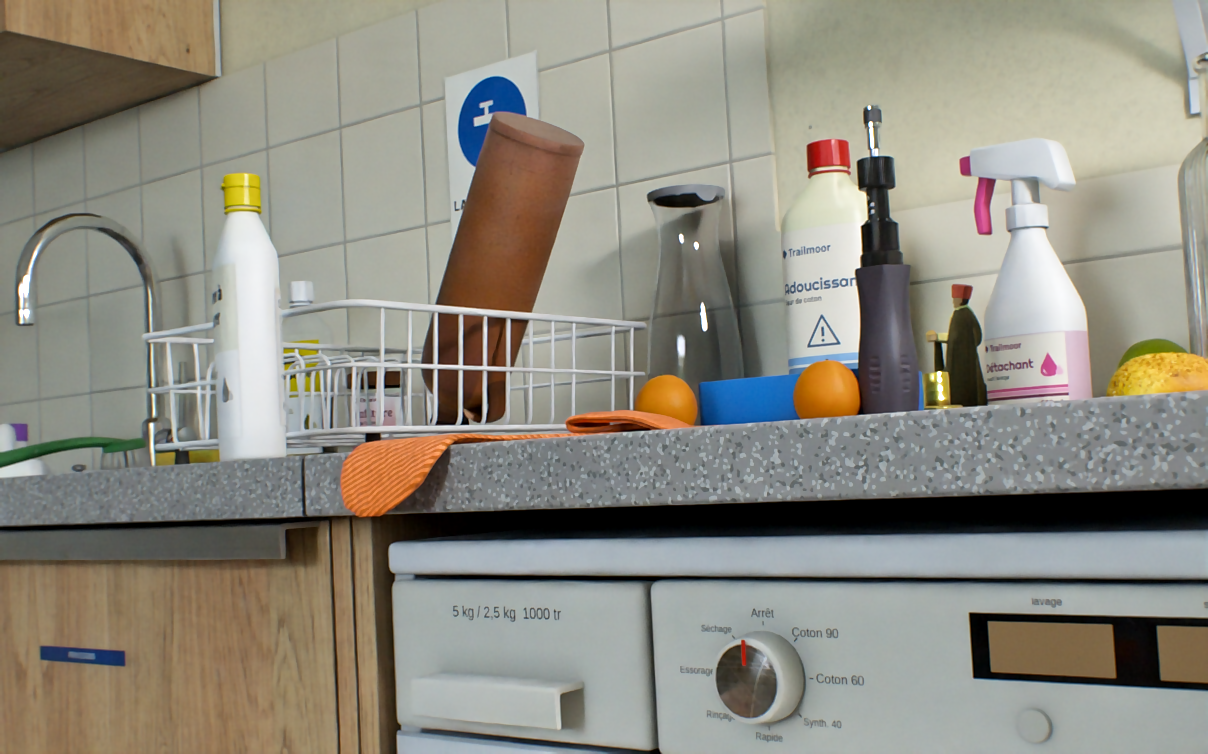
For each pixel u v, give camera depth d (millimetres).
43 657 1154
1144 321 1199
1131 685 637
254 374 1024
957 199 1313
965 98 1310
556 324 1604
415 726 924
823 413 987
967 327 1226
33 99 2060
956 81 1316
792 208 1284
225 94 1990
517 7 1649
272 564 1007
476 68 1685
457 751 903
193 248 2031
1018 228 1155
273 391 1030
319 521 977
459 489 839
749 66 1449
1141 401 594
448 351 1272
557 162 1219
